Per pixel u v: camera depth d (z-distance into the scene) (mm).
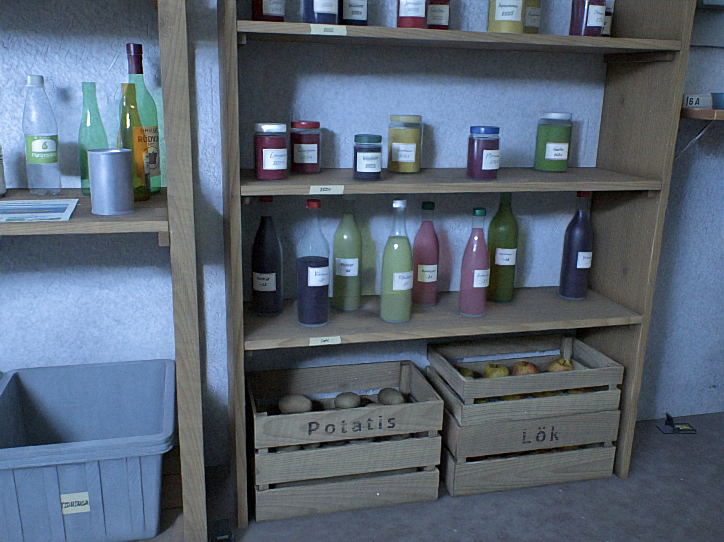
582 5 1445
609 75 1719
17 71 1418
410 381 1779
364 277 1725
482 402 1647
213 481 1693
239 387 1429
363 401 1792
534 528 1544
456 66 1639
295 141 1496
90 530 1326
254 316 1556
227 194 1372
